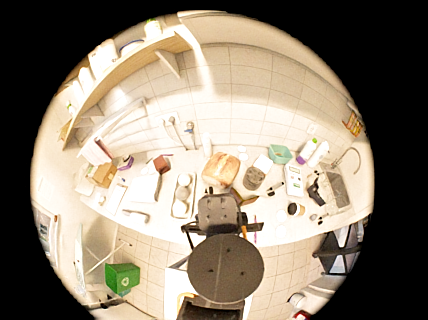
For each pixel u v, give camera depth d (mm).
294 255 769
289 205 365
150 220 456
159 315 498
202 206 114
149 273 936
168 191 529
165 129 578
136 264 1005
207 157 596
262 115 414
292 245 856
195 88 346
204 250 70
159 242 1183
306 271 537
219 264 58
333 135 256
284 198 408
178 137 602
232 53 164
